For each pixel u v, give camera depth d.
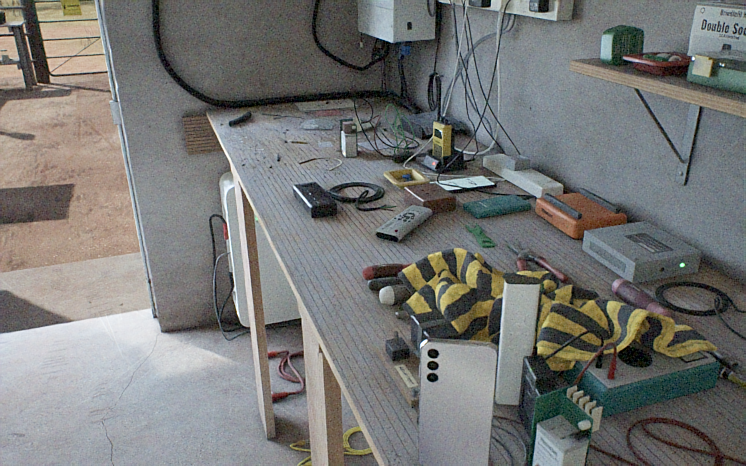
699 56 0.857
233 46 2.290
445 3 1.971
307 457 1.975
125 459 1.991
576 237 1.250
